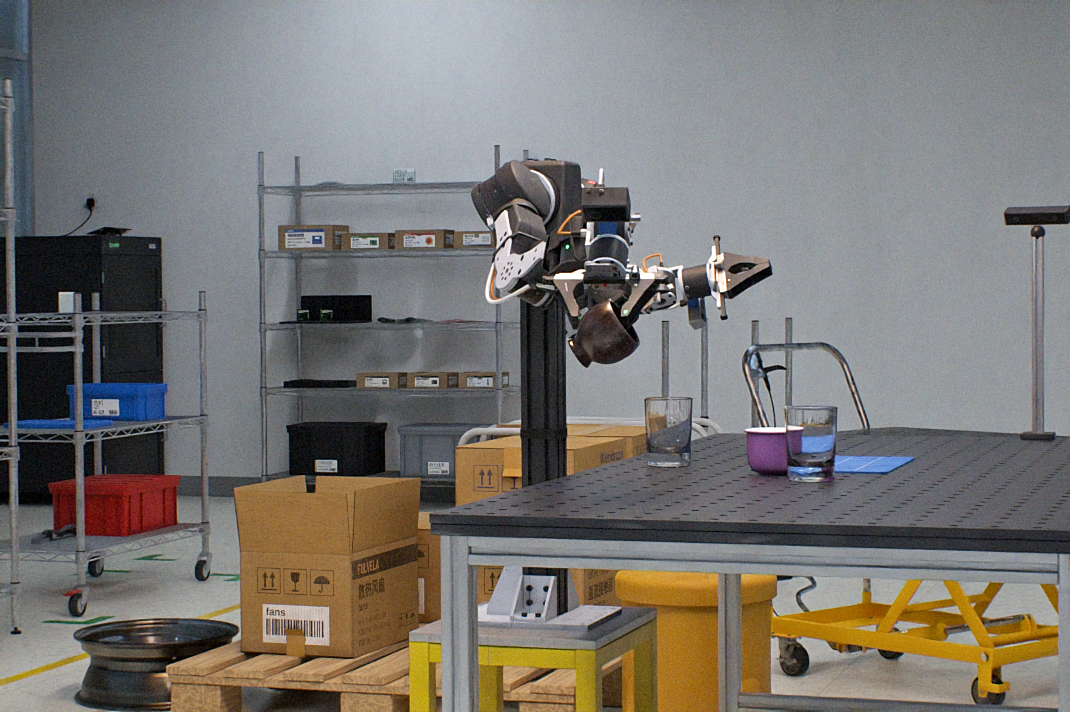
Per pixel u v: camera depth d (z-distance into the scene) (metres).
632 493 3.193
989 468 3.568
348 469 10.363
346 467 10.366
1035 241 4.204
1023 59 9.757
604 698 5.455
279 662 5.252
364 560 5.343
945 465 3.633
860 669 5.956
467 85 10.558
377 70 10.698
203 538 7.868
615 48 10.328
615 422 6.880
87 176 11.198
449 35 10.579
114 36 11.129
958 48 9.842
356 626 5.300
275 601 5.350
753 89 10.133
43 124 11.267
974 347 9.859
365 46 10.713
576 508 2.986
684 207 10.249
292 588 5.334
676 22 10.235
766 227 10.133
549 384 3.694
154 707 5.444
